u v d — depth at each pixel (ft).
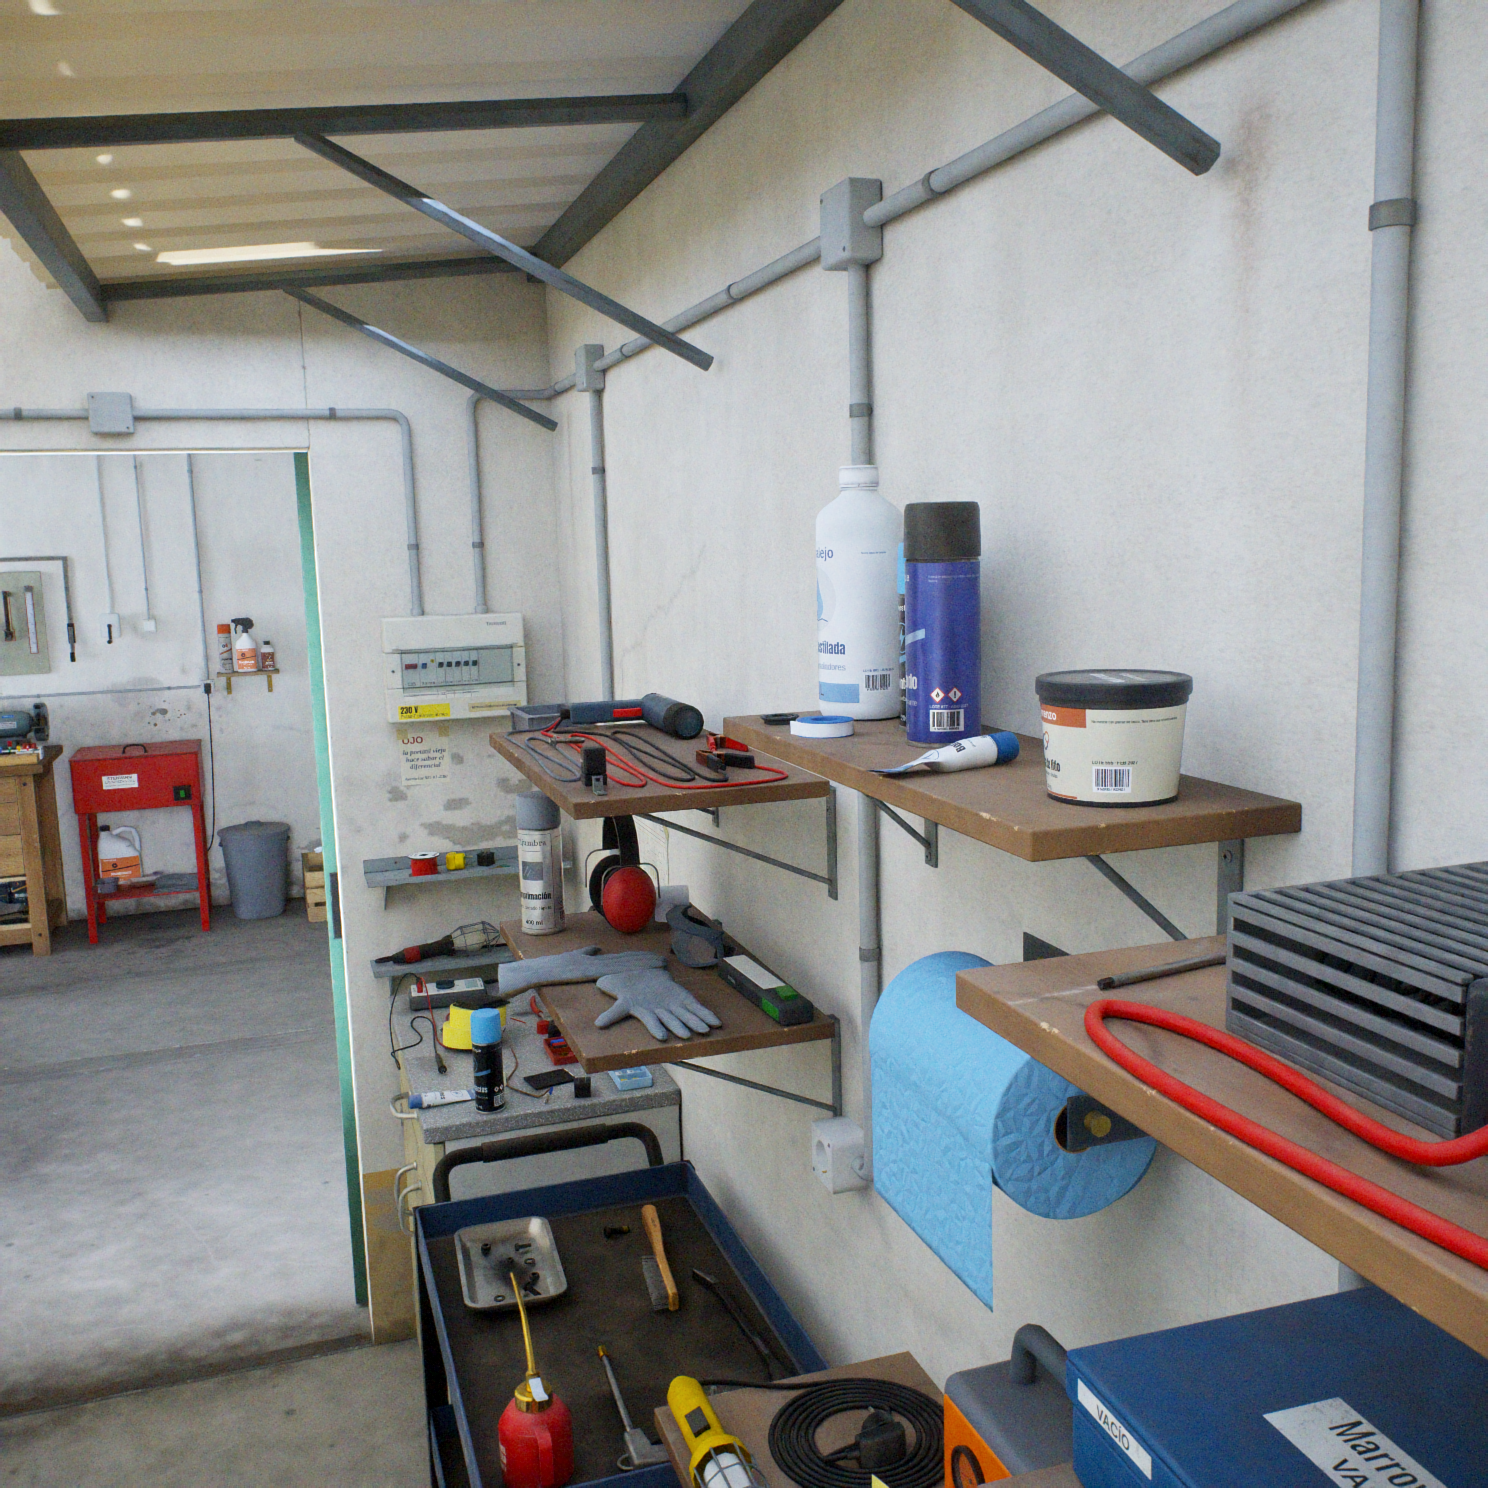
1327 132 2.832
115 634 23.234
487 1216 7.185
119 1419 10.043
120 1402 10.244
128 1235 12.740
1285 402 3.004
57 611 23.051
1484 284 2.500
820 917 5.873
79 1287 11.863
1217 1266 3.453
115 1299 11.656
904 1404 4.955
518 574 10.494
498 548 10.423
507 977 6.062
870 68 4.820
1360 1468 2.190
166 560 23.473
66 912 23.487
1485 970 1.669
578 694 10.224
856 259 4.829
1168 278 3.352
